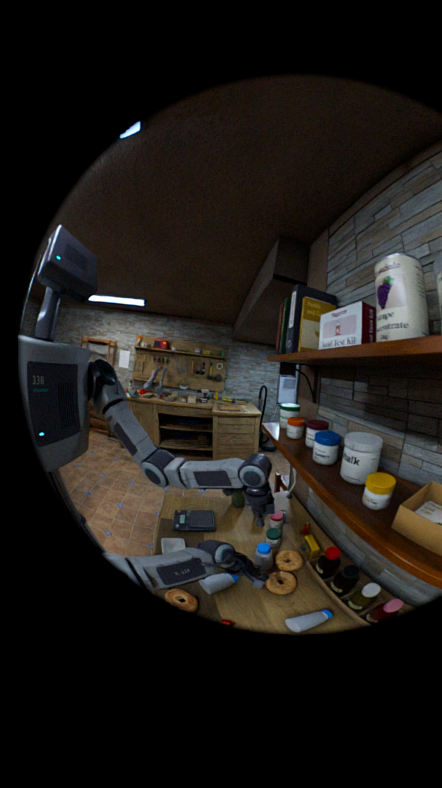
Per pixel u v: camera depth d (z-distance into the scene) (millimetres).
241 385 3216
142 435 364
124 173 264
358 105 155
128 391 2115
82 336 1680
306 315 564
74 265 152
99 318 2025
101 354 2049
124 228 621
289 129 289
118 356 2223
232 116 206
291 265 917
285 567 303
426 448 298
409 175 332
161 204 553
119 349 2238
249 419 2399
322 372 719
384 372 445
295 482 789
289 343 593
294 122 259
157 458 352
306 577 273
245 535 442
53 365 132
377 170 415
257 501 319
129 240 747
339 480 334
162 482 325
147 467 320
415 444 324
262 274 1169
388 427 404
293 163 441
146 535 630
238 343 3228
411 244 375
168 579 76
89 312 1897
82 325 1818
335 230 741
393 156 330
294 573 289
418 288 257
